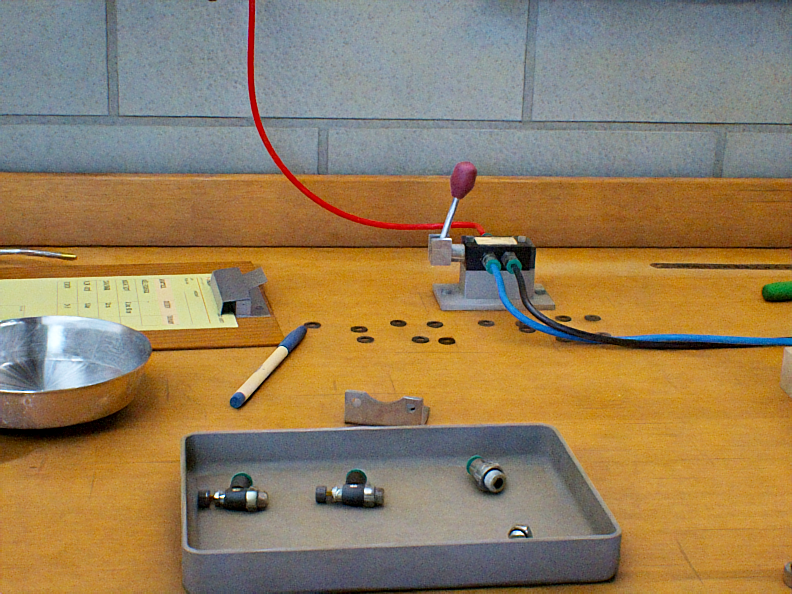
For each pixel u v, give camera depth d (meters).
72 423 0.945
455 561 0.771
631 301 1.280
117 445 0.946
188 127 1.380
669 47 1.408
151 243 1.391
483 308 1.240
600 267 1.377
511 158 1.425
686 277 1.357
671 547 0.835
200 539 0.816
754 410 1.042
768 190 1.443
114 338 1.048
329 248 1.410
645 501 0.892
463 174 1.223
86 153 1.377
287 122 1.389
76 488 0.883
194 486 0.881
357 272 1.336
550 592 0.780
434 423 0.999
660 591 0.785
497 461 0.929
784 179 1.453
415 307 1.243
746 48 1.416
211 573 0.752
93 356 1.056
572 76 1.406
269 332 1.159
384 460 0.919
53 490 0.879
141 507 0.861
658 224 1.442
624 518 0.869
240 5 1.350
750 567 0.815
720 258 1.423
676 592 0.785
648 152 1.438
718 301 1.288
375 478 0.901
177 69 1.362
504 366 1.112
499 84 1.400
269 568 0.756
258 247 1.405
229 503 0.848
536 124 1.417
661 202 1.435
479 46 1.387
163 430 0.972
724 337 1.131
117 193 1.372
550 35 1.391
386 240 1.416
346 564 0.762
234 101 1.377
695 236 1.450
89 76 1.355
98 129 1.371
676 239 1.449
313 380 1.070
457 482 0.900
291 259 1.369
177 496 0.877
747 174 1.457
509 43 1.389
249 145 1.392
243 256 1.373
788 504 0.895
